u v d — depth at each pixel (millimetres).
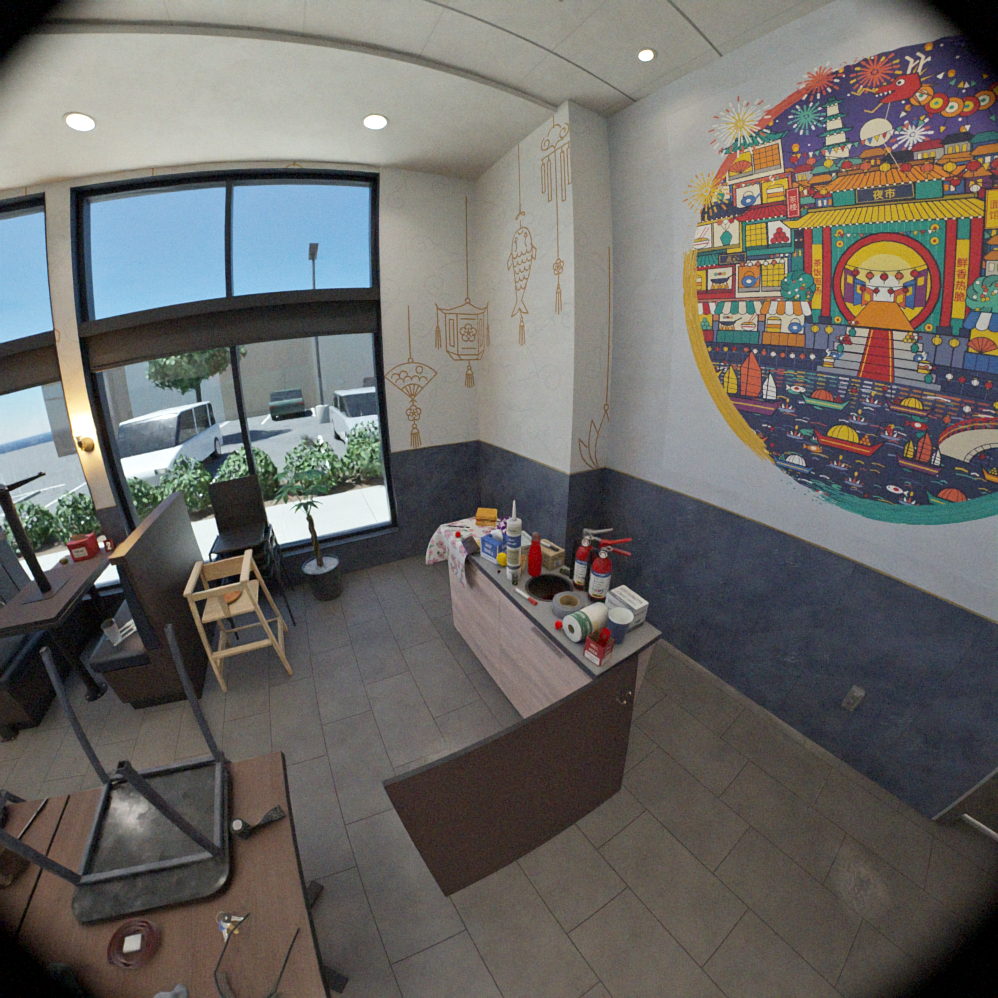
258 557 2138
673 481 1990
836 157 739
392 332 2667
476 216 2618
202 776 636
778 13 552
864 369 961
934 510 794
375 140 1746
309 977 294
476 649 2065
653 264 1732
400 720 1686
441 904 828
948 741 662
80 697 1305
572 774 1045
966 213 456
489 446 3214
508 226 2281
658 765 1360
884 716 934
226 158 1506
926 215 567
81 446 1566
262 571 2258
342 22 774
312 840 1006
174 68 694
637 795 1230
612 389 2271
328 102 1268
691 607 1980
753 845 880
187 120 1037
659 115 1299
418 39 947
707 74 974
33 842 302
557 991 533
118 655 1285
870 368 938
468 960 638
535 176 1885
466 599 2028
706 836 978
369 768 1392
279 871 483
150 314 1674
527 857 1014
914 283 693
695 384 1724
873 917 453
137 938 244
